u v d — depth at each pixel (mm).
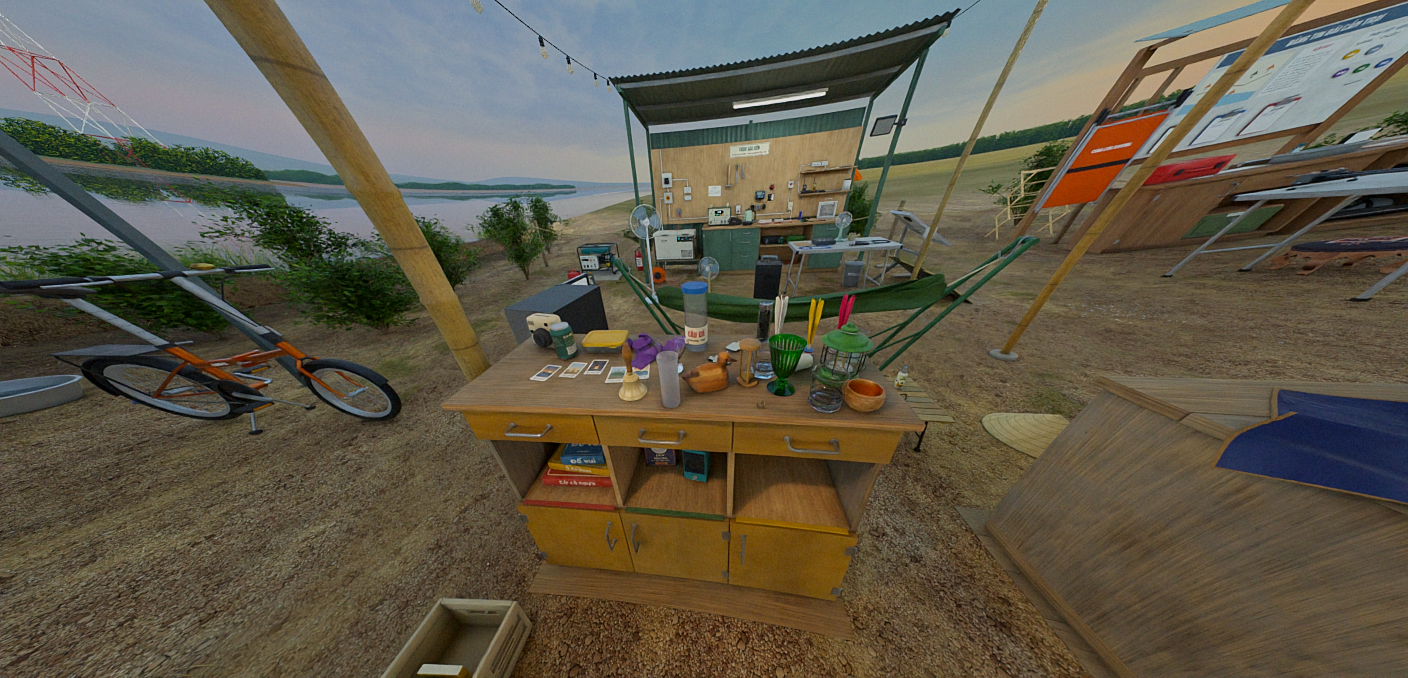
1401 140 4511
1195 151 4750
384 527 1650
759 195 5299
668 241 5375
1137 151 4679
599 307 2332
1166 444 978
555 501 1118
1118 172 4788
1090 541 1134
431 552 1513
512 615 1111
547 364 1011
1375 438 814
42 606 1602
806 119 4821
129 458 2290
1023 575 1339
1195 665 997
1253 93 4505
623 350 768
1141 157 4768
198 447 2318
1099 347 2768
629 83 3827
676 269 6138
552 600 1296
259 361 2175
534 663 1152
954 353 2794
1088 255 4908
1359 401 942
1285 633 883
